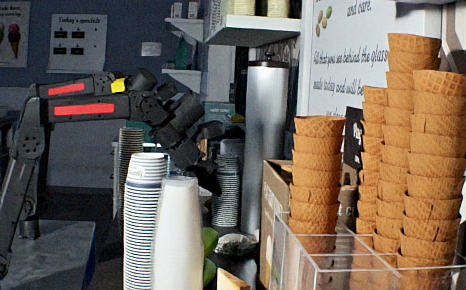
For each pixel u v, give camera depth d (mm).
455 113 611
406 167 709
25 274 1373
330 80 1415
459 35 768
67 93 1573
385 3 1040
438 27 837
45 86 1596
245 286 998
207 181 1284
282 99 1722
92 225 1888
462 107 612
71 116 1146
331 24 1416
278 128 1724
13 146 1105
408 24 931
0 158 4977
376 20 1090
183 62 4458
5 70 6248
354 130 1130
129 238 1104
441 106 610
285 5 1766
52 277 1374
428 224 623
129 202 1100
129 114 1198
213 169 1225
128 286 1119
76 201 6100
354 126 1131
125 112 1191
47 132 1641
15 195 1114
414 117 635
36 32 6239
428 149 622
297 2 1872
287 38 2024
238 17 1677
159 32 6382
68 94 1572
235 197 1842
